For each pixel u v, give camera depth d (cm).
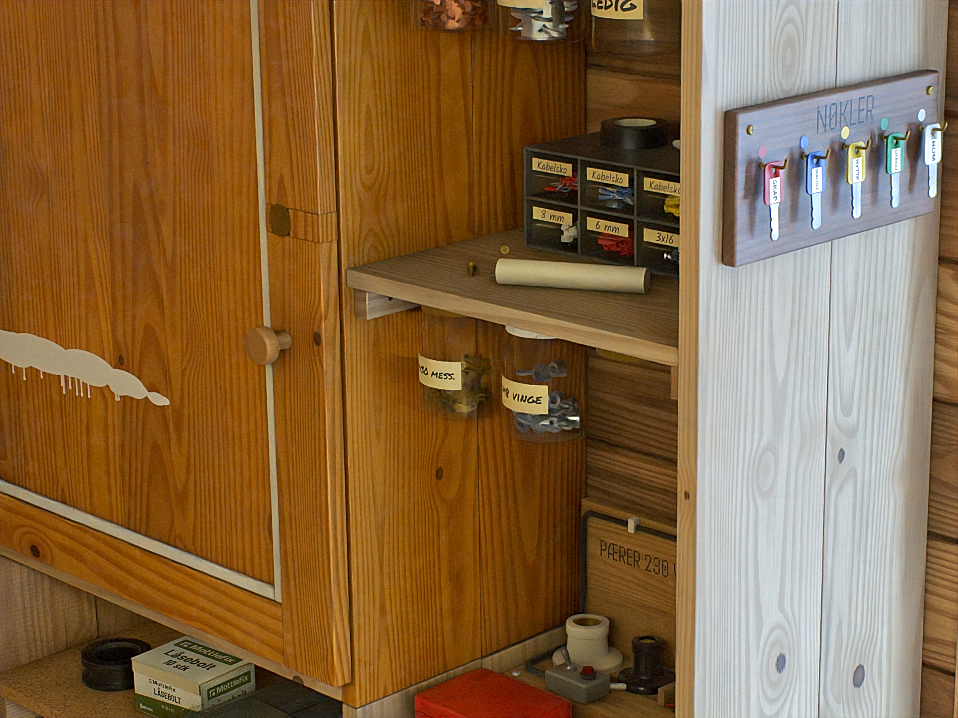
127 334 229.2
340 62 201.1
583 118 224.5
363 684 217.6
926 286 198.1
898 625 205.0
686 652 185.2
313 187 202.7
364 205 206.3
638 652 224.7
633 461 230.0
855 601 199.5
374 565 215.7
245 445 219.1
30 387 243.9
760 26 175.6
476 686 222.1
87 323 233.8
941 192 197.5
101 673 262.5
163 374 226.2
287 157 204.4
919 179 191.8
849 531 196.8
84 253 231.6
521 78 217.4
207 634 232.5
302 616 216.7
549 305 192.6
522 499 228.6
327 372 207.2
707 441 180.5
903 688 207.6
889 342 195.8
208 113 212.6
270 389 213.4
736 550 185.9
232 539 223.7
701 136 173.1
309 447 210.7
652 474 228.6
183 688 250.2
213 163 213.6
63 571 245.0
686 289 177.3
